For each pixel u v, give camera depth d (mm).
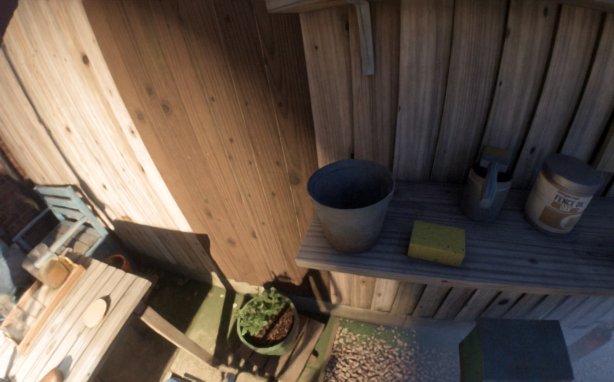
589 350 564
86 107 797
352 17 381
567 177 290
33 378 460
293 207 803
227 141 692
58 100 838
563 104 324
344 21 401
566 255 312
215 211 960
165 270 1769
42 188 1563
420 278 376
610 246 285
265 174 731
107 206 1397
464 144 472
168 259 1555
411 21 352
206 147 738
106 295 687
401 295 921
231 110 622
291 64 491
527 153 413
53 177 1499
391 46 403
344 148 593
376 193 452
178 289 1592
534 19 263
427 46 374
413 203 508
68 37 585
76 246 1503
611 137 286
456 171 520
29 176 1844
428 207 489
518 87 349
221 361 1151
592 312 596
